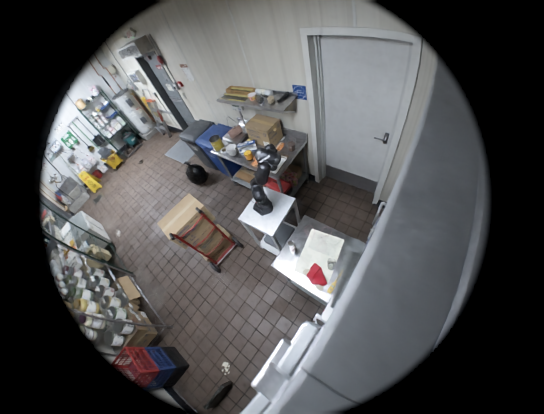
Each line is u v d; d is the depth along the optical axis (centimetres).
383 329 15.9
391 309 16.6
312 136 241.1
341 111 208.6
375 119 190.8
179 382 202.1
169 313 255.0
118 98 448.9
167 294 271.5
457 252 17.3
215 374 201.3
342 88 186.8
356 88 178.0
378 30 115.6
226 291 254.3
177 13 200.1
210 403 164.2
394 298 17.0
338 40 152.5
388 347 15.0
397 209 21.7
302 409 13.9
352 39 145.2
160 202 383.3
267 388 35.9
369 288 18.2
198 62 255.5
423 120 28.0
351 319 17.1
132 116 495.1
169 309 258.1
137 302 251.8
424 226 19.8
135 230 359.2
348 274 31.2
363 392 13.4
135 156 516.5
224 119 335.6
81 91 404.7
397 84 151.7
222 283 261.7
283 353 48.4
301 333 45.1
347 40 148.2
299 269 164.0
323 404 13.7
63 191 456.6
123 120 492.7
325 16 129.7
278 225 188.2
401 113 153.2
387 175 216.7
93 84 422.0
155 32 249.2
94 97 438.4
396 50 131.3
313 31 143.5
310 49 160.8
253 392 183.4
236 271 266.2
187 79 303.4
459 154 23.1
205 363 210.4
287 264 169.0
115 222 388.1
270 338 211.4
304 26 145.2
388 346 15.0
